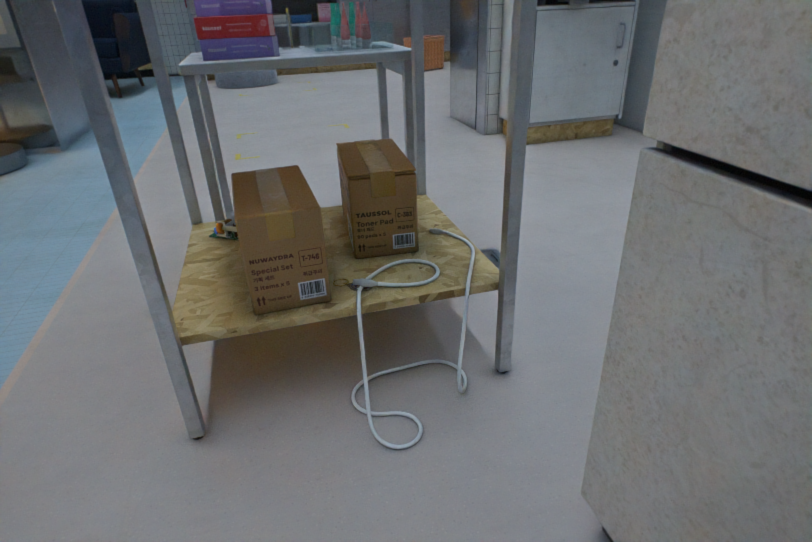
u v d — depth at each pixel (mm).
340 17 1386
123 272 1511
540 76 2446
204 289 984
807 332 338
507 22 2545
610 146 2529
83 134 3247
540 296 1303
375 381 1036
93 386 1056
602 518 628
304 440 904
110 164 682
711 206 397
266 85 4874
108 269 1533
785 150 333
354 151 1143
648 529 541
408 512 769
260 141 2899
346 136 2928
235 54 1229
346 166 1041
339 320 1240
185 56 5820
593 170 2201
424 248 1108
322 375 1059
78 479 847
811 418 344
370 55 1274
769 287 360
